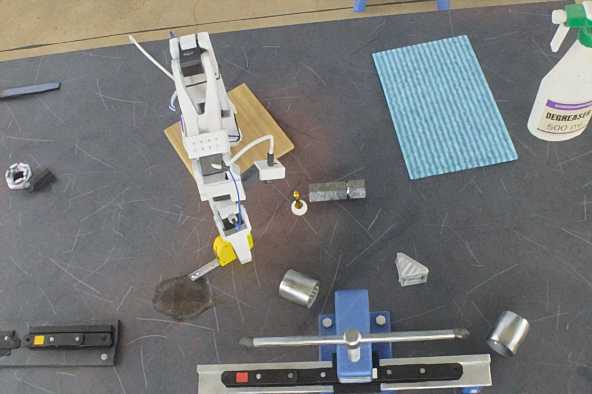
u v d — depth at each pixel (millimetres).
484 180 947
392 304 882
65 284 988
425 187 959
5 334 953
